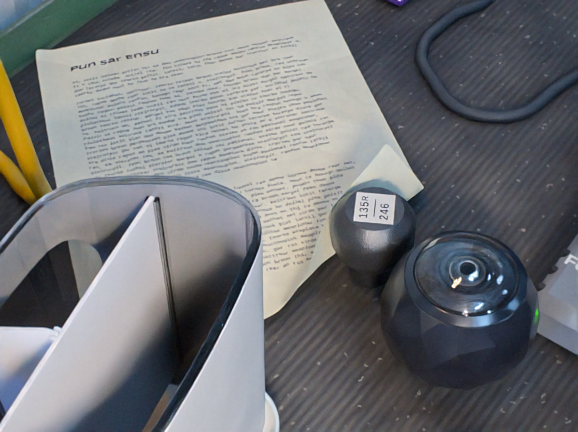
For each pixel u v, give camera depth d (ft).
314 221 2.092
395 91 2.347
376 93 2.342
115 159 2.206
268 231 2.075
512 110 2.268
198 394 1.236
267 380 1.850
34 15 2.366
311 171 2.181
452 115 2.296
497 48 2.449
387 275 1.973
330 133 2.255
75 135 2.254
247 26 2.497
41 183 1.909
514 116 2.264
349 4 2.557
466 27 2.500
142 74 2.384
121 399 1.567
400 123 2.279
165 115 2.294
